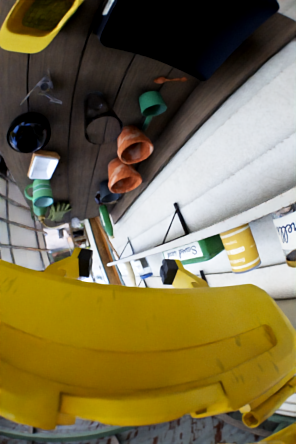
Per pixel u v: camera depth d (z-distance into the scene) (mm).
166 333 51
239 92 286
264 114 256
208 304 70
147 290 75
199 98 374
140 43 172
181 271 112
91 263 116
